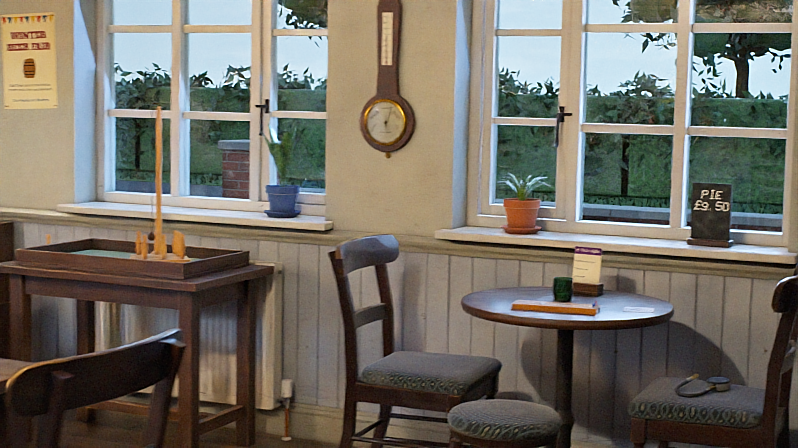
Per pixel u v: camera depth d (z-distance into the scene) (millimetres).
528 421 3832
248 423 5224
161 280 4795
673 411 4011
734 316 4618
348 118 5198
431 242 5062
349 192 5223
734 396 4114
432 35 5016
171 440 5317
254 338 5226
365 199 5195
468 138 5147
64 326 5890
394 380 4399
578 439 4901
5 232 5889
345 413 4490
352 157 5204
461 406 3993
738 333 4617
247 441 5229
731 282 4612
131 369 2669
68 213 5804
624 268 4772
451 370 4416
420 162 5081
